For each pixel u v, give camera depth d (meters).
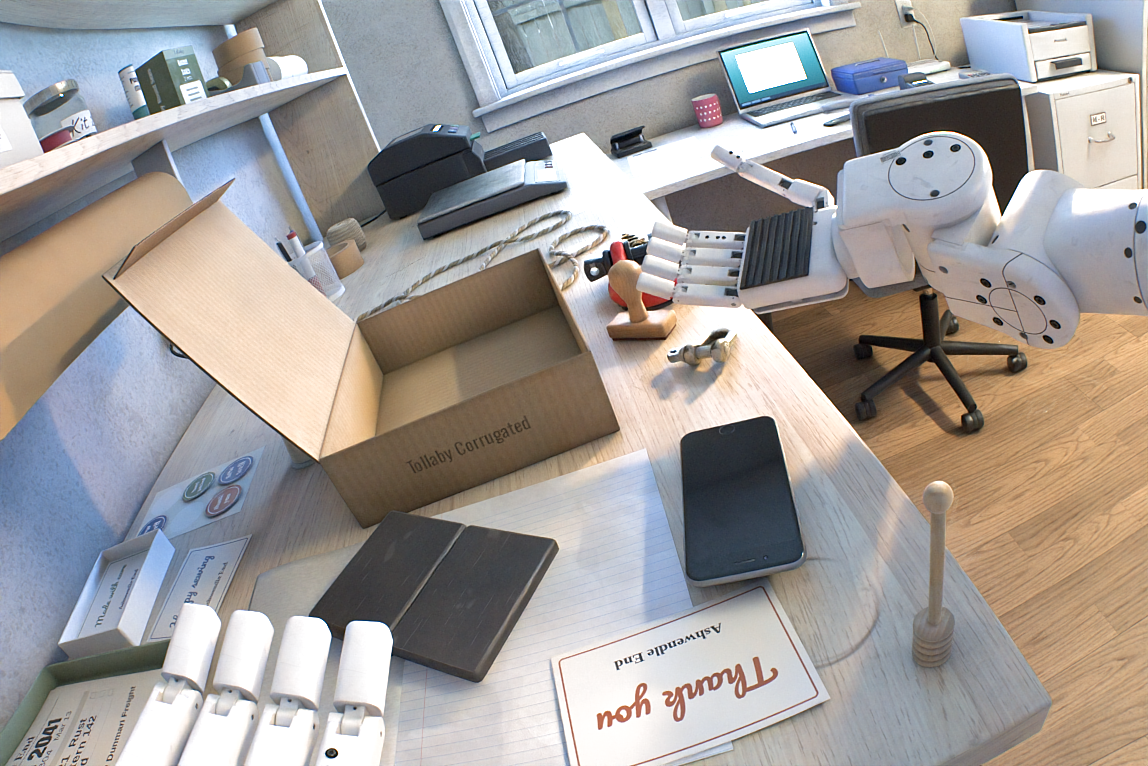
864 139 1.260
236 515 0.617
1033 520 1.296
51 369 0.414
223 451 0.760
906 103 1.190
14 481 0.523
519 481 0.519
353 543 0.518
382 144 2.080
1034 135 1.748
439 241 1.224
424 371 0.743
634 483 0.472
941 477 1.522
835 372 2.031
